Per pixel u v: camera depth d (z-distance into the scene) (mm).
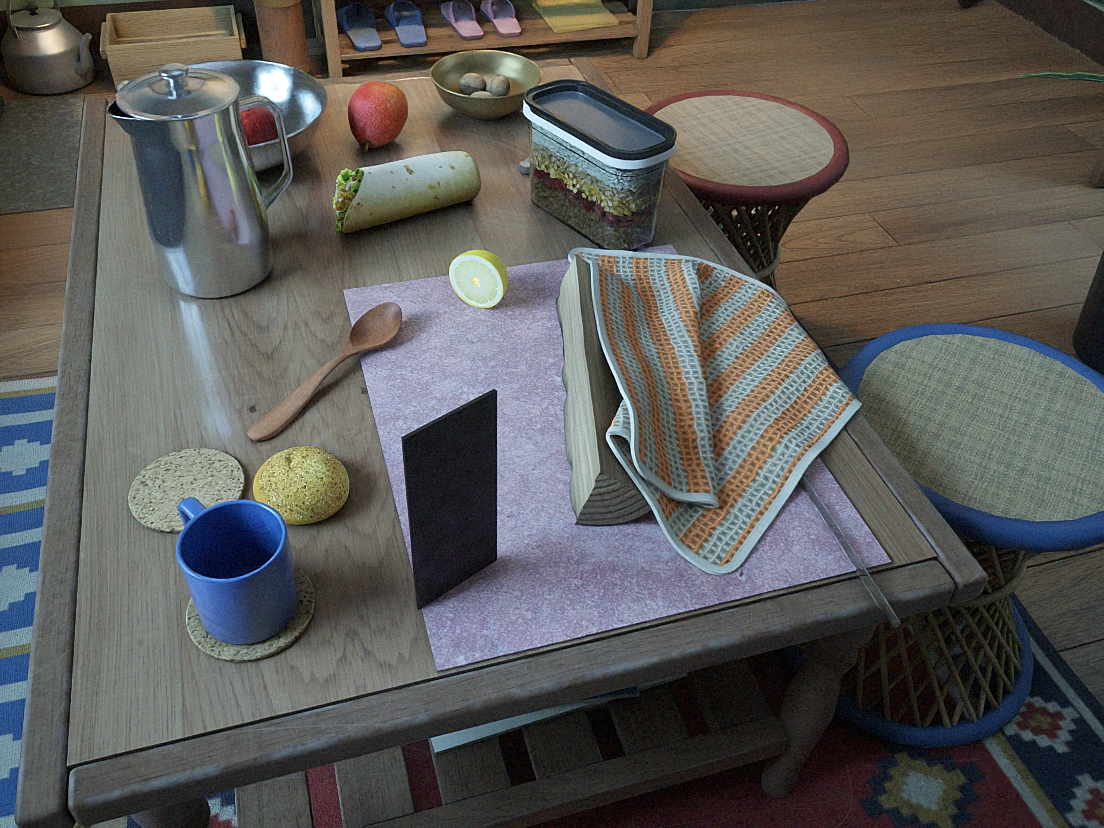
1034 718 1145
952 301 1780
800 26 2722
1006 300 1790
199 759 619
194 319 946
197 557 675
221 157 885
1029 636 1230
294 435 836
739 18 2746
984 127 2309
